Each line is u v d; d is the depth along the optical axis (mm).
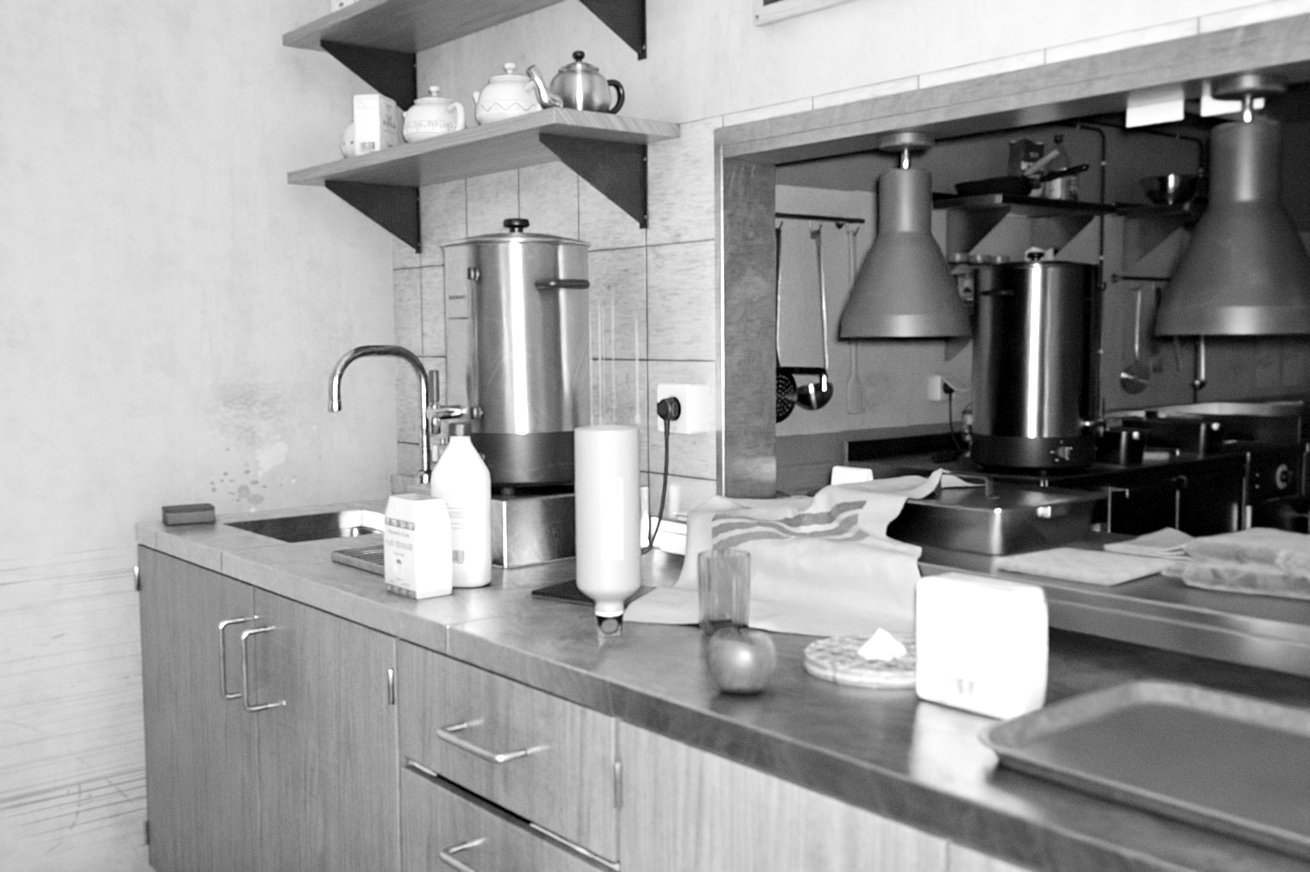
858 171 3959
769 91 1996
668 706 1321
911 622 1643
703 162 2122
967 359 4357
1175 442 4109
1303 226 5882
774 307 2179
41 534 2514
